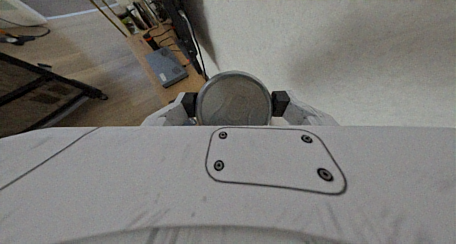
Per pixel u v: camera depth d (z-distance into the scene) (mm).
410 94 122
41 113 1239
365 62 128
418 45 107
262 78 286
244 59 307
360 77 137
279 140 50
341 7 123
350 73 141
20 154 53
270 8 176
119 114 1424
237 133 54
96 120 1416
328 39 140
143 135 55
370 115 151
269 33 198
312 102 202
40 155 52
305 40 158
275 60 218
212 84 86
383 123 147
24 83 1135
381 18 111
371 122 154
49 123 1282
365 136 51
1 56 1050
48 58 1785
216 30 354
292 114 85
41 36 1924
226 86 85
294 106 81
